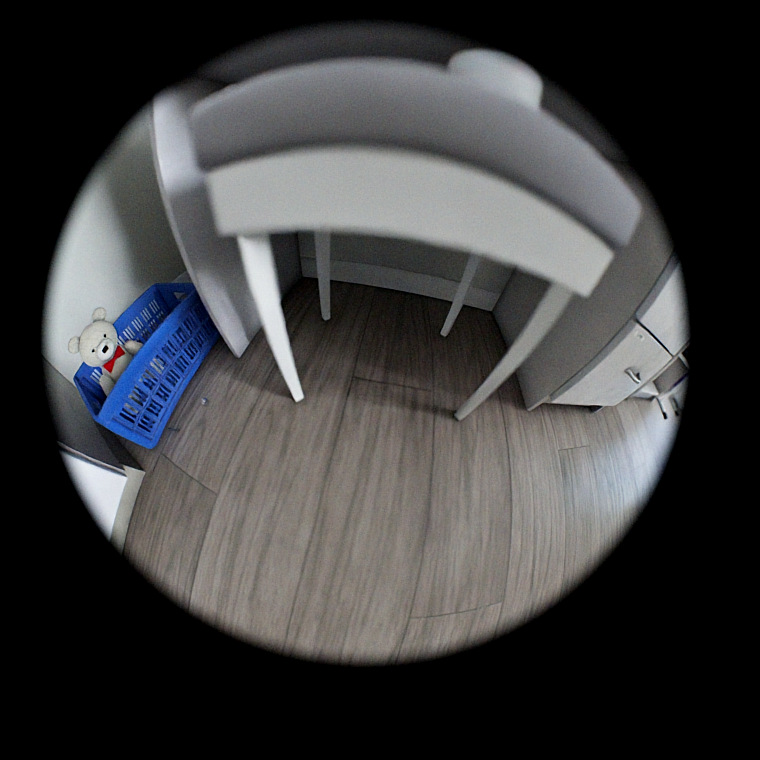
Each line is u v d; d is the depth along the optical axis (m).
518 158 0.061
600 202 0.053
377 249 0.604
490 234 0.111
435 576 0.162
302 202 0.111
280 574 0.152
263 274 0.174
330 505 0.253
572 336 0.275
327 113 0.060
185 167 0.145
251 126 0.061
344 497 0.265
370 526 0.232
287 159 0.087
